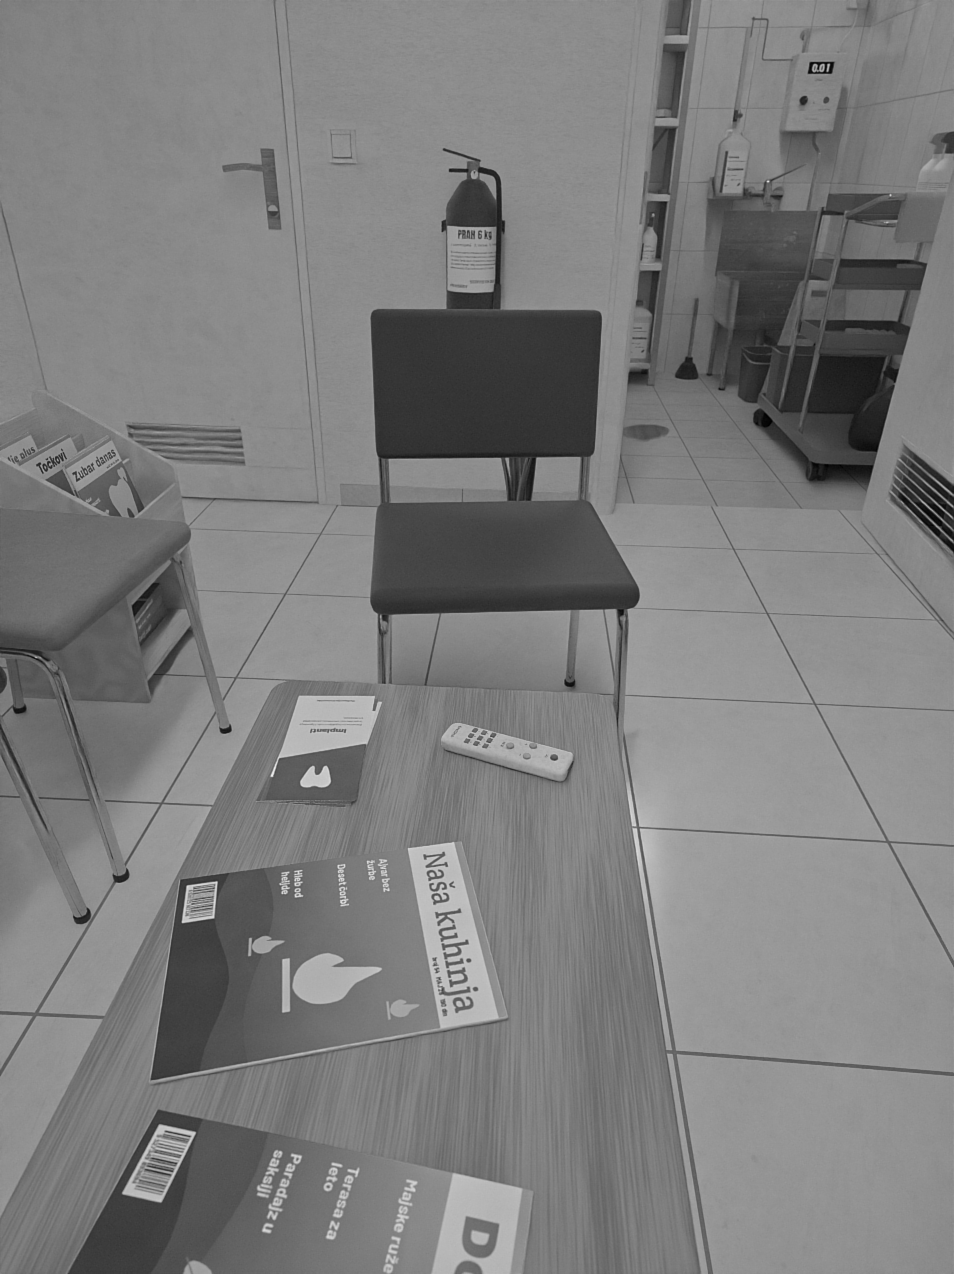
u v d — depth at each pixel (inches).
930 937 53.26
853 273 123.97
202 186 100.38
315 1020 27.18
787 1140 42.08
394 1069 25.94
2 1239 21.96
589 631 87.38
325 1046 26.40
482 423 63.29
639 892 32.35
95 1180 23.15
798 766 68.10
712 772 67.22
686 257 186.97
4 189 101.96
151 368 111.09
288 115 96.24
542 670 80.43
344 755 39.32
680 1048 46.21
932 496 113.25
